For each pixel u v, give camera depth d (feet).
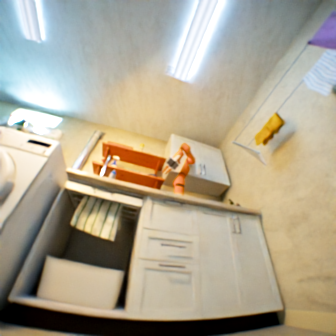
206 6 3.739
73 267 2.462
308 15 3.655
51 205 3.087
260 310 2.658
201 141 8.228
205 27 4.178
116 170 5.303
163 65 5.393
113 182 3.436
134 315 2.102
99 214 3.254
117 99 6.566
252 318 2.700
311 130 3.346
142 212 3.454
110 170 5.323
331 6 3.052
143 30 4.470
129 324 2.142
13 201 1.928
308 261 2.726
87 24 4.277
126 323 2.139
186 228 3.466
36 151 2.573
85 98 6.498
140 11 4.039
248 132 6.023
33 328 1.694
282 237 3.507
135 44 4.822
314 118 3.304
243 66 5.152
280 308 2.777
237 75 5.444
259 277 3.171
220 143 8.232
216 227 3.751
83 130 6.950
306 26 3.767
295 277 2.869
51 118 6.961
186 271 2.831
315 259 2.609
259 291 2.947
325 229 2.596
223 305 2.587
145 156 6.224
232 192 6.253
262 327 2.620
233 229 3.832
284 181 3.896
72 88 6.097
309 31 3.654
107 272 2.622
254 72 5.265
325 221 2.636
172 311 2.294
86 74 5.645
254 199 4.909
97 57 5.146
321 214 2.748
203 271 2.920
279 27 4.029
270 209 4.145
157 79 5.837
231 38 4.482
